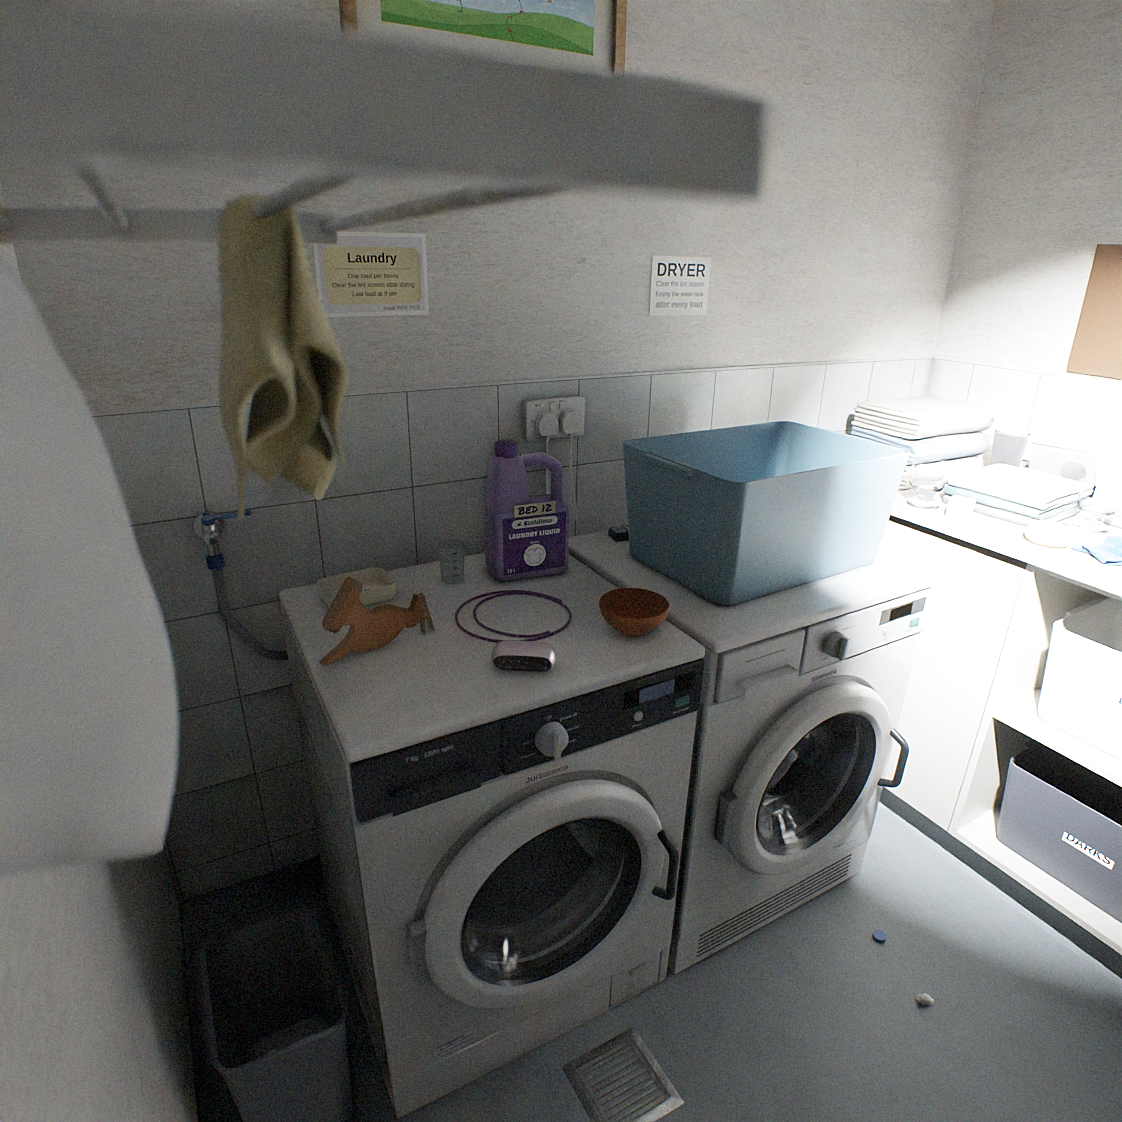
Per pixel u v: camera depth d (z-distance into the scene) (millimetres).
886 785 1541
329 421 513
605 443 1685
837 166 1745
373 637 1143
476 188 345
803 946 1597
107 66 125
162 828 347
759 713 1326
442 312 1395
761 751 1325
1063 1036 1384
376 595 1297
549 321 1513
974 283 2021
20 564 264
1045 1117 1240
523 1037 1324
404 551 1527
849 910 1690
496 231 1392
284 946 1334
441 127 157
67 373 341
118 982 818
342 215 1248
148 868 1232
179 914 1509
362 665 1109
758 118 196
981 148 1928
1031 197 1840
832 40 1613
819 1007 1457
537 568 1414
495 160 166
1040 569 1488
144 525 1259
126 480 1220
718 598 1316
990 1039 1384
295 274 439
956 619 1683
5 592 256
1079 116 1701
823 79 1638
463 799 1042
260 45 136
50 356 317
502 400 1519
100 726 303
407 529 1514
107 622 315
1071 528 1612
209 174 1130
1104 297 1725
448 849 1068
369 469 1429
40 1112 484
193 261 1161
